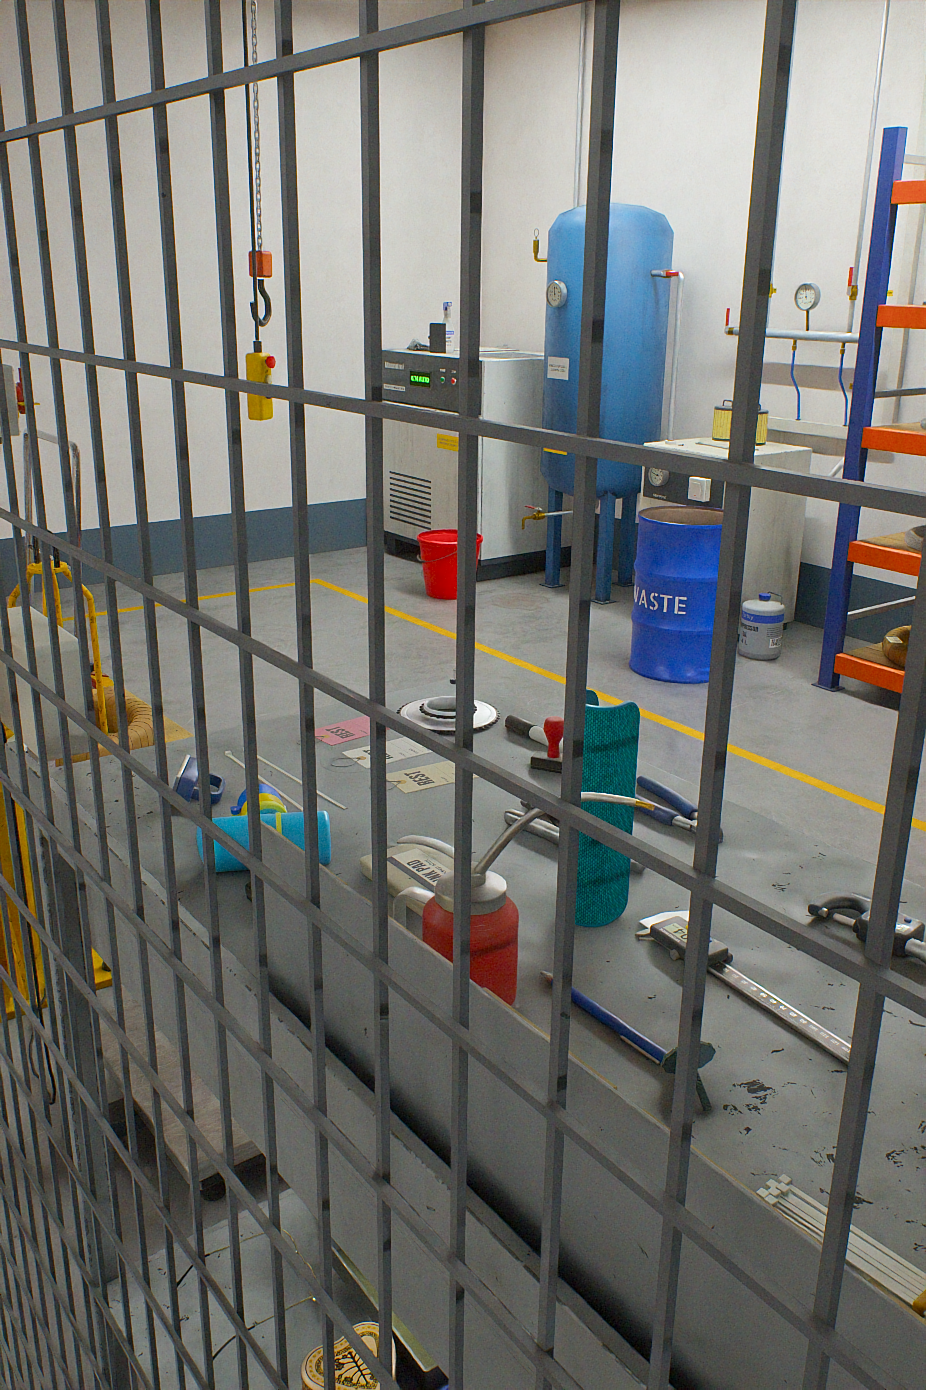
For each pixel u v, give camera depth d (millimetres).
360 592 5677
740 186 5098
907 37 4381
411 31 315
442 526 5998
